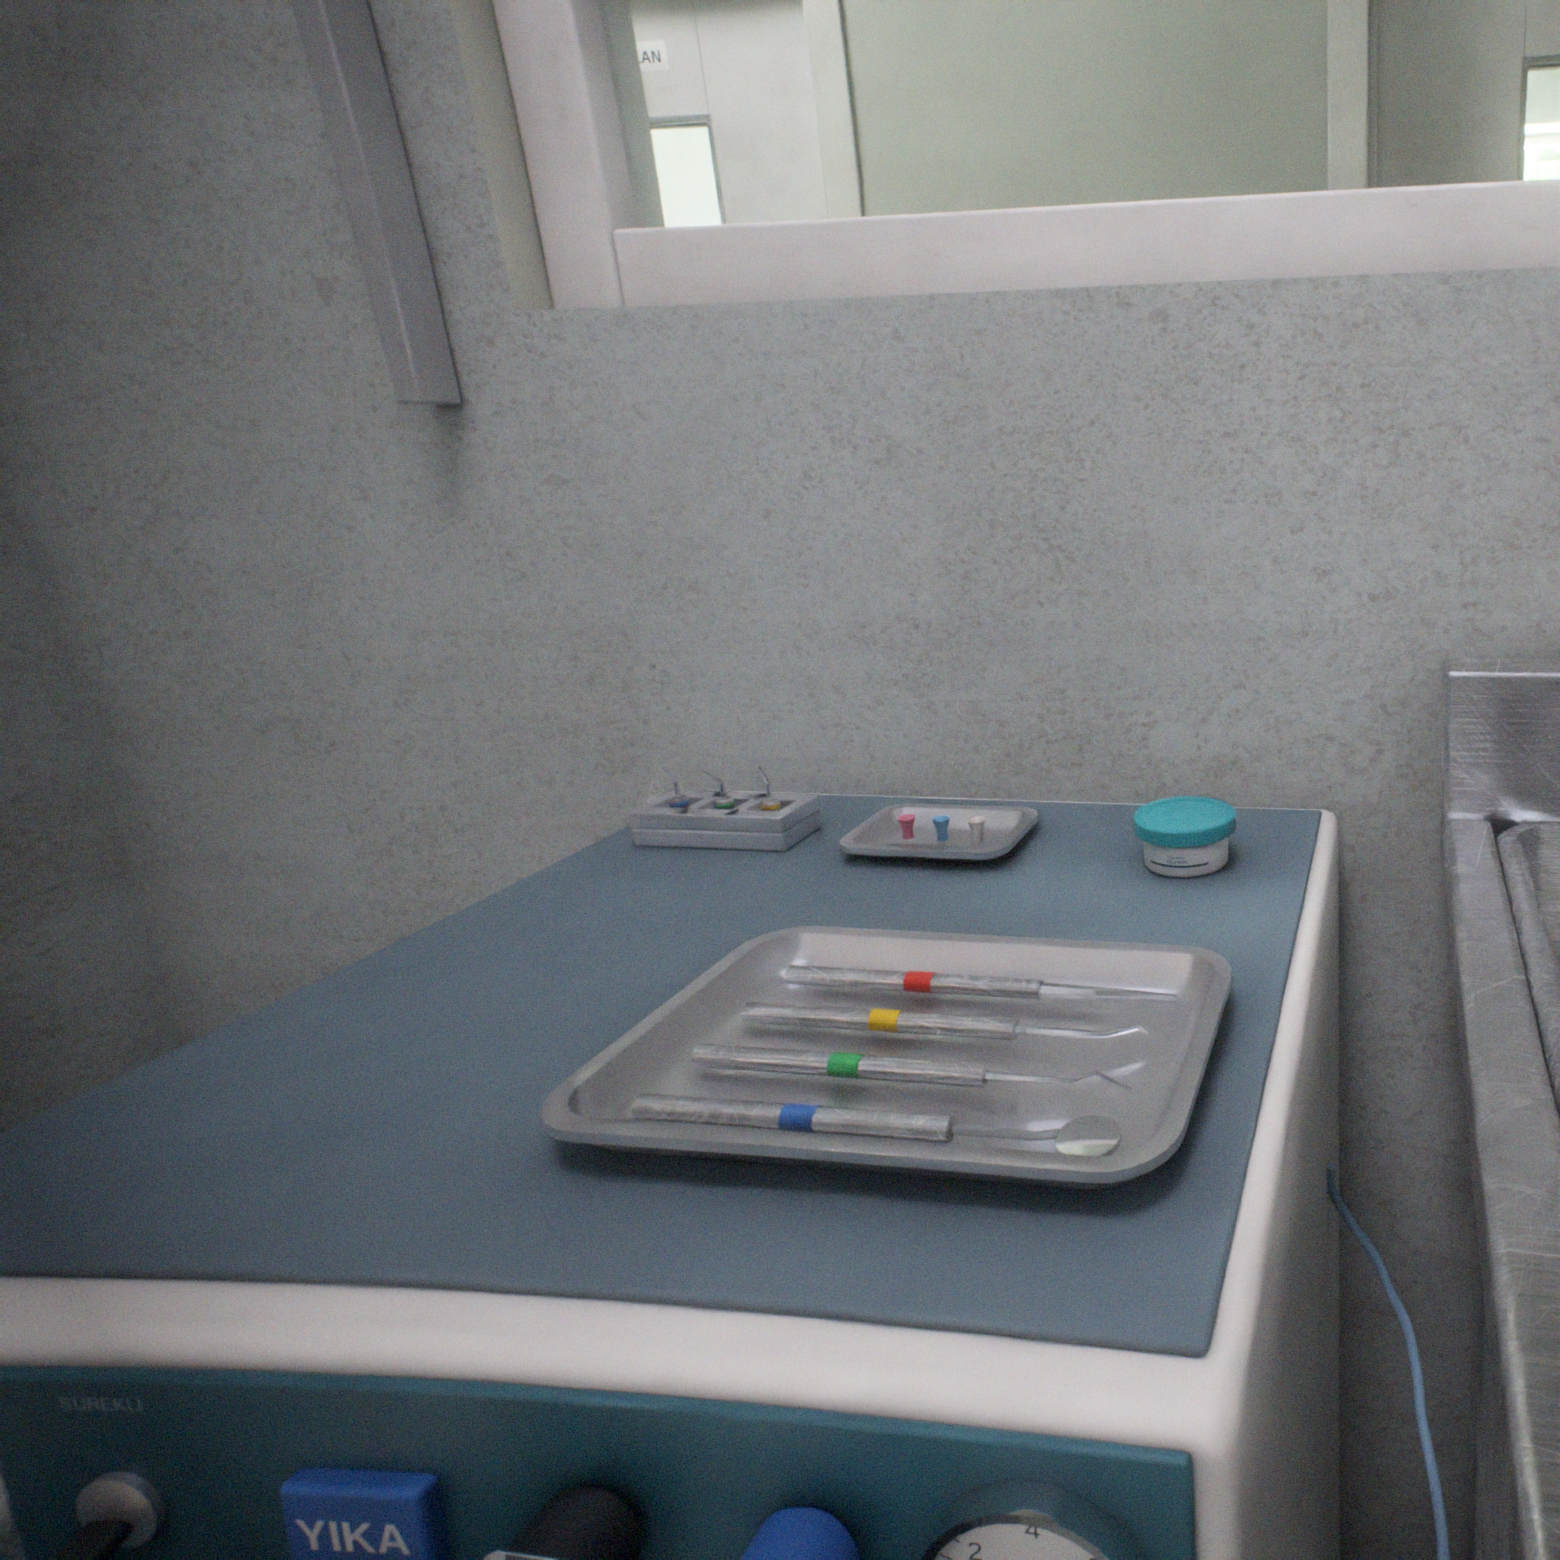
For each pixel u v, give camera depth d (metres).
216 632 0.780
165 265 0.716
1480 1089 0.362
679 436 0.692
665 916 0.522
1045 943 0.448
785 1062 0.378
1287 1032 0.418
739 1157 0.336
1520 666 0.608
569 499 0.714
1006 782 0.715
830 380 0.668
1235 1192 0.322
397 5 0.653
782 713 0.728
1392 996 0.710
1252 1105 0.364
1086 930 0.497
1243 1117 0.357
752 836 0.601
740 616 0.716
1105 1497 0.252
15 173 0.715
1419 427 0.621
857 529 0.689
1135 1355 0.270
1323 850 0.602
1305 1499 0.466
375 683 0.771
